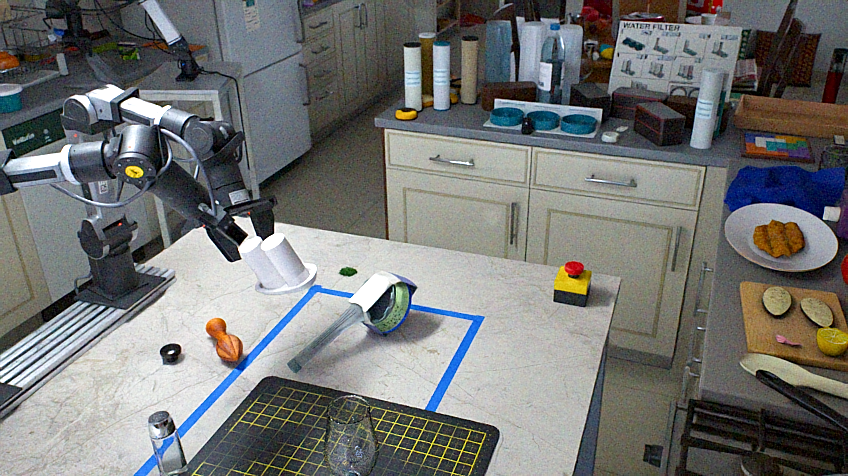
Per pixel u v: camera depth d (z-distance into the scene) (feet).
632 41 9.365
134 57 11.523
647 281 8.816
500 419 4.280
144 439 4.191
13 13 11.323
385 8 18.390
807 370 4.767
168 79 10.487
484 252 9.457
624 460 8.163
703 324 8.849
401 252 6.022
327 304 5.356
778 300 5.291
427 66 9.554
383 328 4.913
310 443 4.119
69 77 10.734
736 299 5.489
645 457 4.731
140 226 11.684
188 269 5.824
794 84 19.943
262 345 4.933
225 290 5.545
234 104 12.959
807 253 6.036
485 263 5.850
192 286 5.602
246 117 11.633
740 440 4.459
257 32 13.146
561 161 8.542
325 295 5.463
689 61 9.143
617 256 8.813
